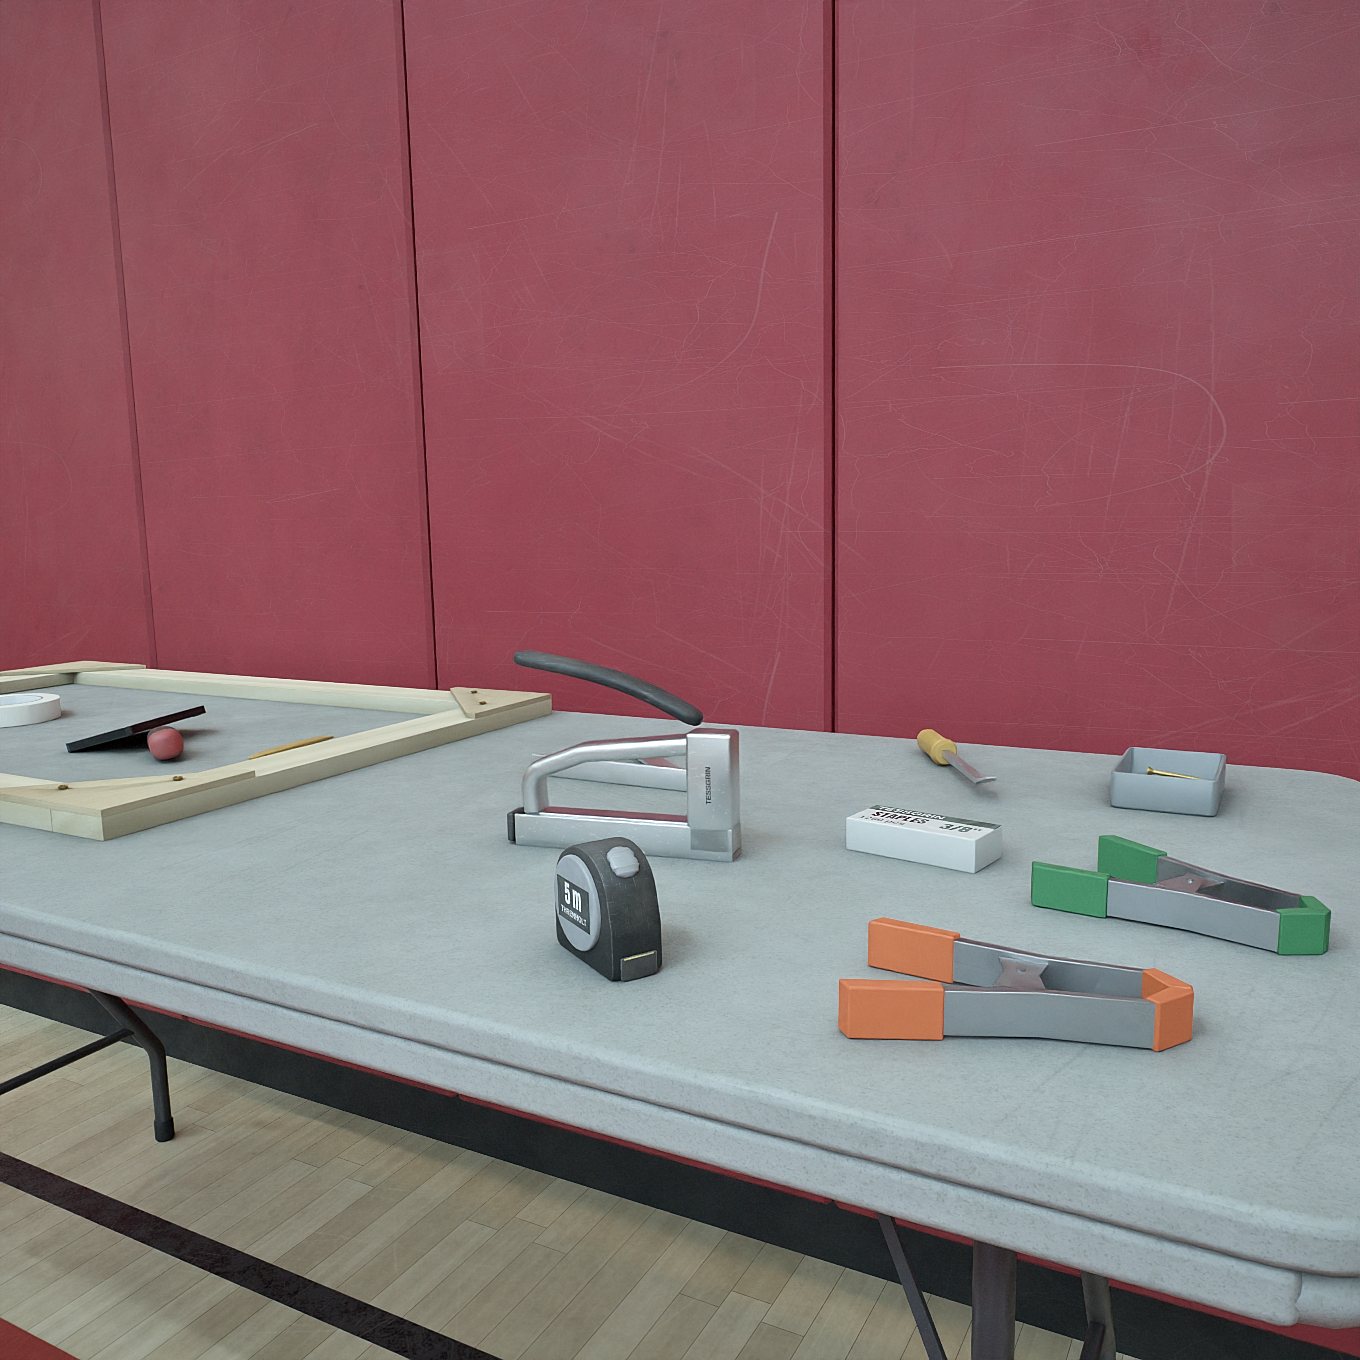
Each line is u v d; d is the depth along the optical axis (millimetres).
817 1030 549
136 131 1764
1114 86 1117
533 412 1490
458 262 1513
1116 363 1151
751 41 1283
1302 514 1092
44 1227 1619
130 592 1922
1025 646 1232
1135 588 1172
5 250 1953
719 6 1295
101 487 1920
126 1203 1672
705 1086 507
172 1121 1842
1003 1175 446
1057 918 690
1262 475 1103
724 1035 545
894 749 1178
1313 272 1060
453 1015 576
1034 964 570
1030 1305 1386
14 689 1690
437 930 690
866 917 698
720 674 1413
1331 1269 396
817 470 1317
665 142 1350
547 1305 1440
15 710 1405
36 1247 1575
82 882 795
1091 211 1142
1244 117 1069
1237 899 682
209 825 936
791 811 945
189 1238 1587
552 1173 1720
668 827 823
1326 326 1061
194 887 779
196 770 1142
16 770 1158
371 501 1642
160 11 1705
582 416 1456
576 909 627
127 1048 2163
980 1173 450
